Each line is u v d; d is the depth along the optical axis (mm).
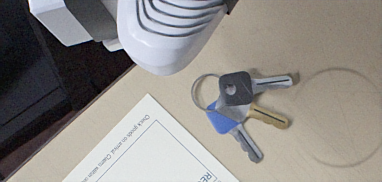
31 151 1282
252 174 559
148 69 274
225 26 567
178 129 555
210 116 557
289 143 564
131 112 552
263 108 560
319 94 570
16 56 1092
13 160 1278
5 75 1134
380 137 573
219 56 565
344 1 579
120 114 553
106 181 546
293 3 575
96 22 325
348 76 574
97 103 552
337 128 570
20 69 1144
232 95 556
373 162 570
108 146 549
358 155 569
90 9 308
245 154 560
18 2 1153
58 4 300
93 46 1311
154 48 260
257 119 560
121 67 1313
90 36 344
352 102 573
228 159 558
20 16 1151
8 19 1149
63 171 545
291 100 568
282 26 572
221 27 567
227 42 566
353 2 580
